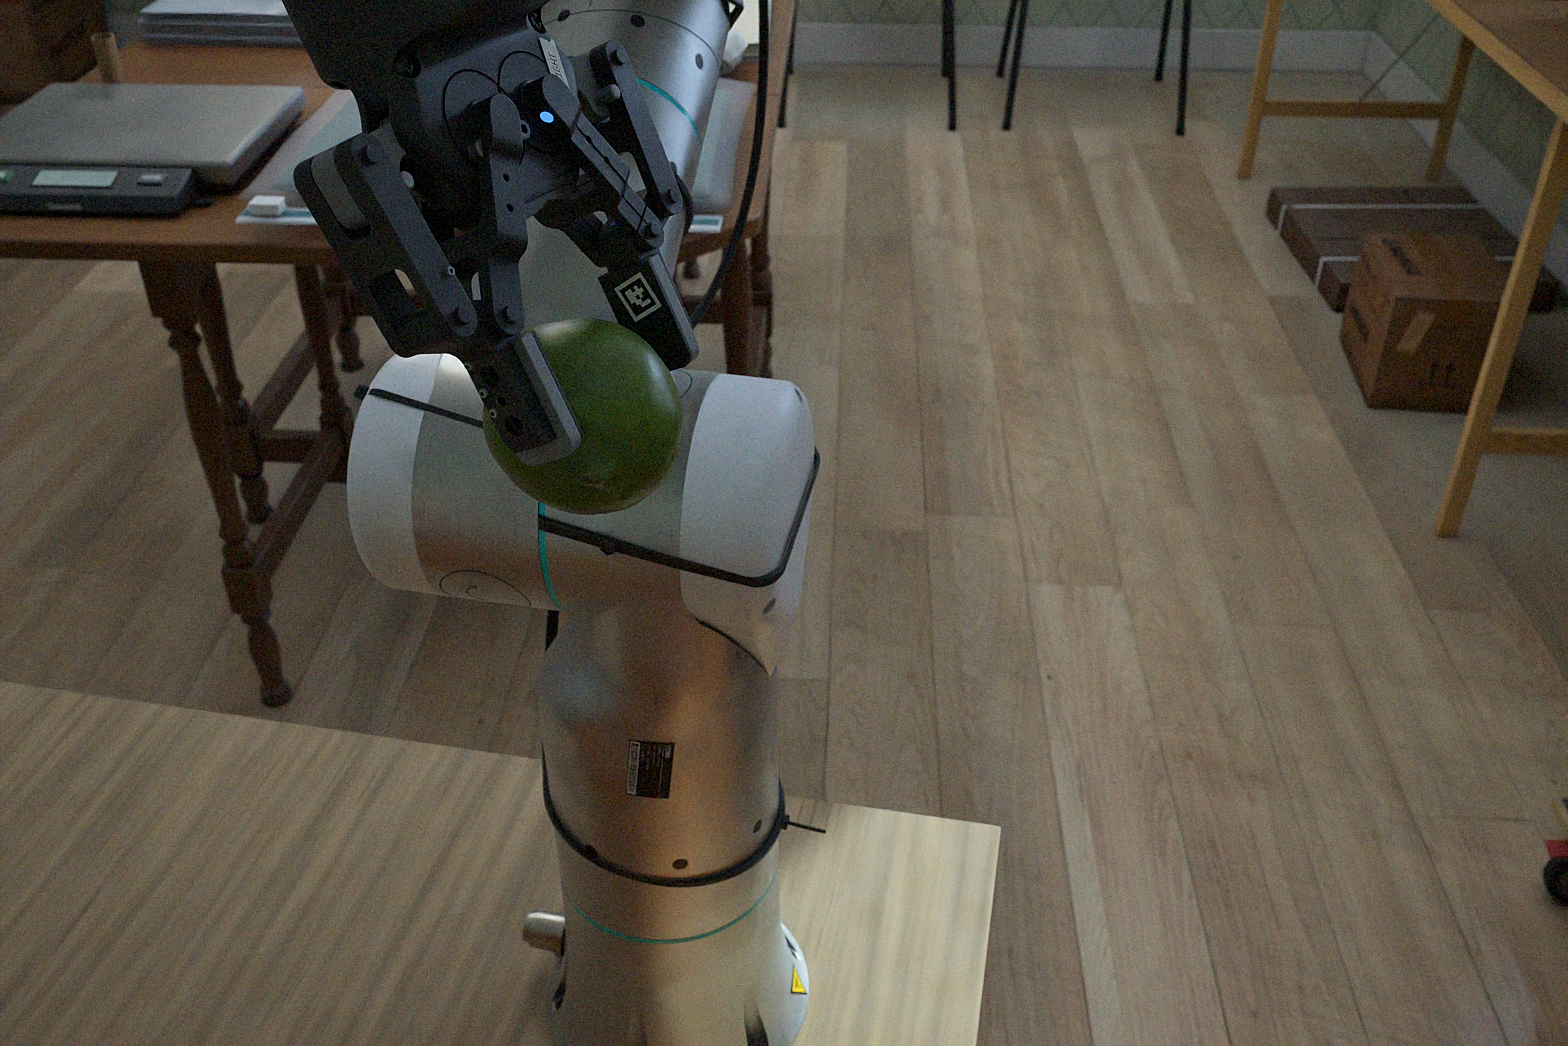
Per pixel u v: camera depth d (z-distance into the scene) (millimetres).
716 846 754
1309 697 2073
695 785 724
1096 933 1727
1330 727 2022
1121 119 4070
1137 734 2010
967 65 4455
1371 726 2023
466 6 399
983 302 3118
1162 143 3915
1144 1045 1600
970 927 944
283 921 947
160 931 940
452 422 654
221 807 1031
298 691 2081
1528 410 2741
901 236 3405
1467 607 2246
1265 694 2078
